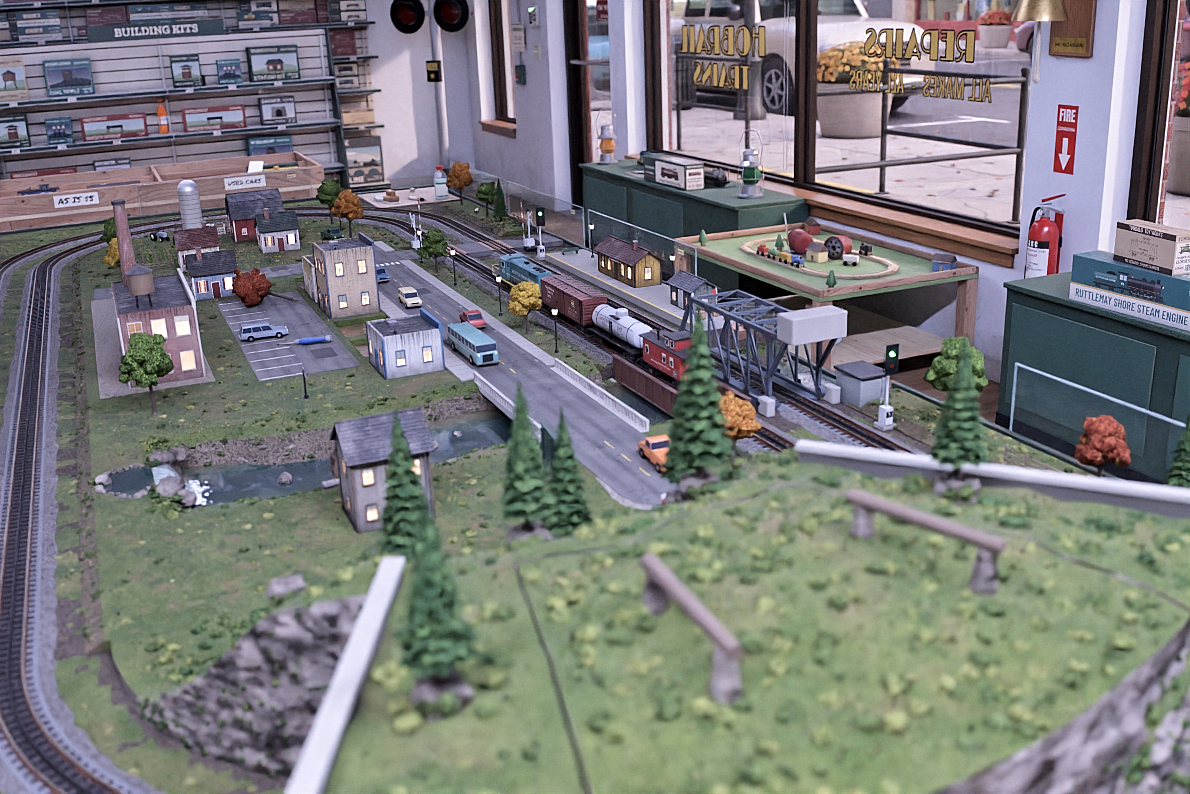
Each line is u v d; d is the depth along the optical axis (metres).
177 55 7.653
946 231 4.880
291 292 3.194
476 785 0.794
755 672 0.878
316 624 1.106
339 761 0.841
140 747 1.246
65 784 1.171
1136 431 3.593
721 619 0.947
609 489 1.831
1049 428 3.951
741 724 0.829
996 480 1.260
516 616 0.994
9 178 7.604
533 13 8.685
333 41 9.739
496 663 0.917
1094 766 0.886
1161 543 1.100
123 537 1.722
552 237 3.795
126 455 2.050
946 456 1.175
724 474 1.420
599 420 2.131
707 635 0.860
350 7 9.550
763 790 0.771
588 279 3.255
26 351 2.732
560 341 2.654
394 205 4.607
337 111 8.230
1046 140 4.300
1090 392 3.744
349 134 10.123
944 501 1.182
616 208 6.919
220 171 6.021
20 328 2.988
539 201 9.267
